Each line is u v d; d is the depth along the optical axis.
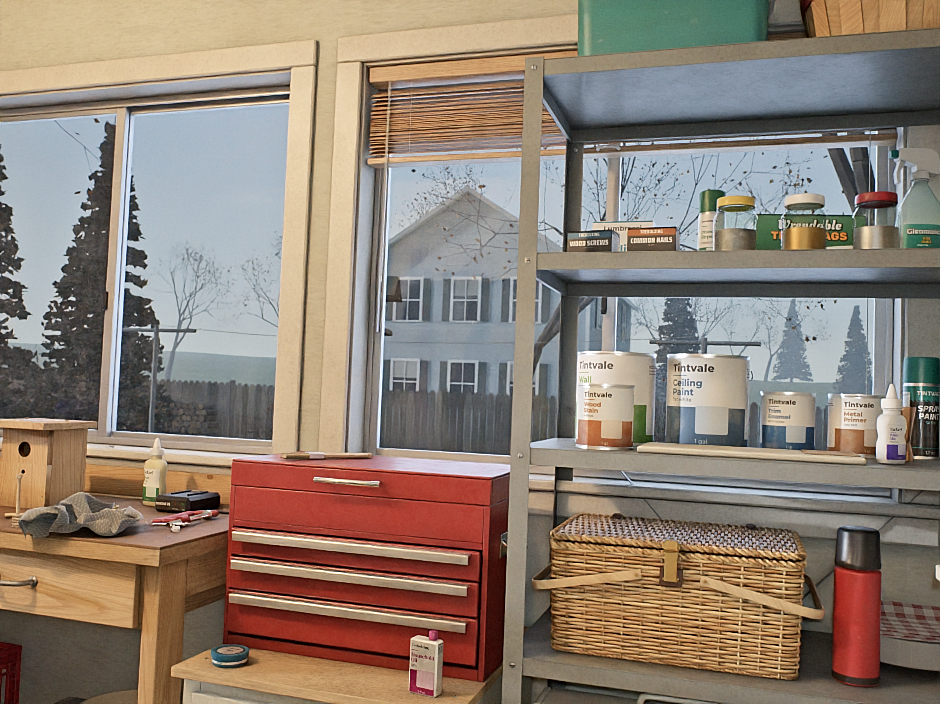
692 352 42.919
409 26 2.193
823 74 1.624
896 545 1.785
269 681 1.552
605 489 1.945
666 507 1.917
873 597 1.466
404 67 2.206
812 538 1.835
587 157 2.085
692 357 1.739
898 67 1.575
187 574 1.761
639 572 1.541
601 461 1.534
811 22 1.645
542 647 1.623
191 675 1.596
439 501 1.639
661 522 1.842
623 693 1.936
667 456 1.500
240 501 1.769
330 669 1.632
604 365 1.778
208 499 2.107
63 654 2.407
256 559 1.738
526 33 2.078
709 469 1.477
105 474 2.349
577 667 1.526
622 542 1.569
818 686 1.456
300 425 2.222
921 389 1.676
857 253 1.425
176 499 2.043
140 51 2.445
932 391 1.673
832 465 1.418
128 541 1.670
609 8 1.672
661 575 1.540
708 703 1.534
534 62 1.613
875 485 1.396
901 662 1.537
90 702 1.959
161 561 1.632
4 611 2.479
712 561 1.523
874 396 1.669
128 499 2.250
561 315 1.994
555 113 1.841
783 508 1.844
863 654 1.460
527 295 1.591
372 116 2.235
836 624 1.494
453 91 2.210
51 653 2.420
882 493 1.881
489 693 1.634
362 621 1.659
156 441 2.167
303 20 2.288
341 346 2.181
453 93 2.172
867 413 1.667
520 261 1.599
